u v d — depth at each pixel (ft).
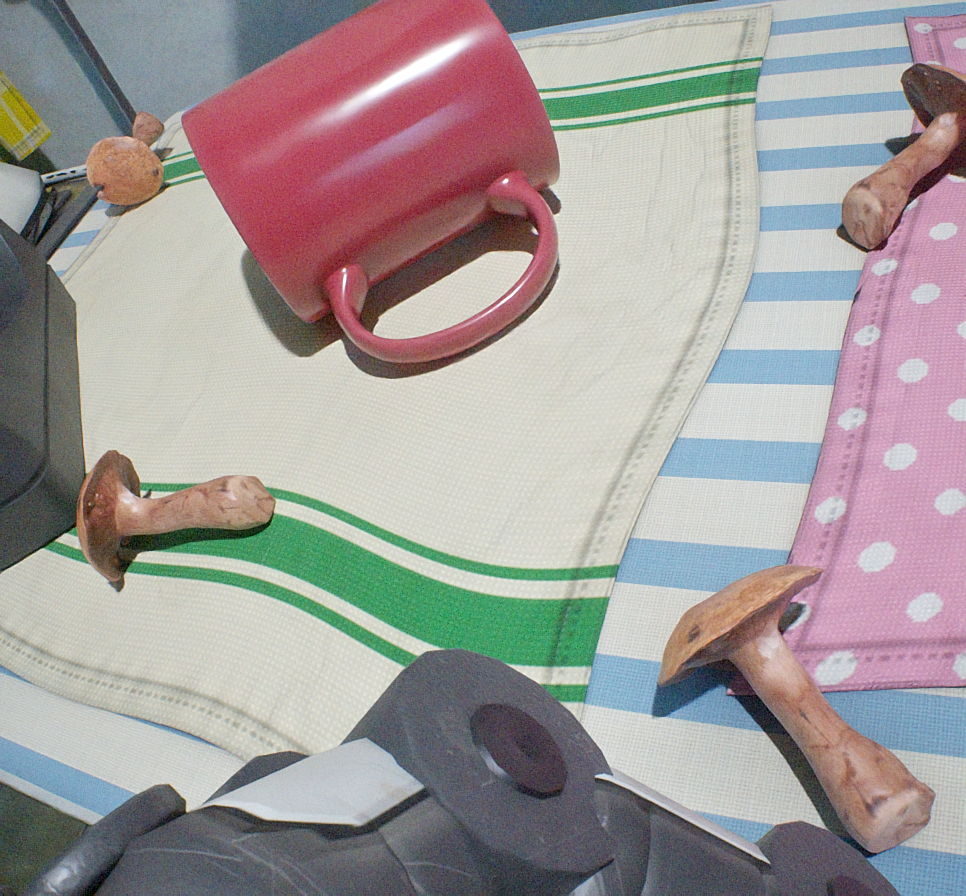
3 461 0.839
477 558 0.709
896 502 0.604
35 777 0.737
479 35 0.800
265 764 0.242
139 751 0.705
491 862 0.170
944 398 0.644
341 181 0.809
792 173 0.873
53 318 1.115
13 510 0.866
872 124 0.879
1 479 0.844
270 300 1.054
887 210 0.732
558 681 0.615
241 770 0.235
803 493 0.642
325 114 0.796
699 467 0.690
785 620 0.582
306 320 0.915
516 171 0.871
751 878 0.206
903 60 0.932
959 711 0.504
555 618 0.648
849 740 0.465
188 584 0.806
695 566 0.637
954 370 0.656
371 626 0.699
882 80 0.921
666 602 0.627
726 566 0.628
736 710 0.559
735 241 0.829
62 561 0.894
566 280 0.886
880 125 0.874
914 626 0.545
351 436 0.854
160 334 1.098
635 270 0.858
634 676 0.600
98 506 0.783
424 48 0.799
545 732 0.210
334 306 0.860
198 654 0.745
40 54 1.948
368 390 0.888
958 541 0.570
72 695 0.767
